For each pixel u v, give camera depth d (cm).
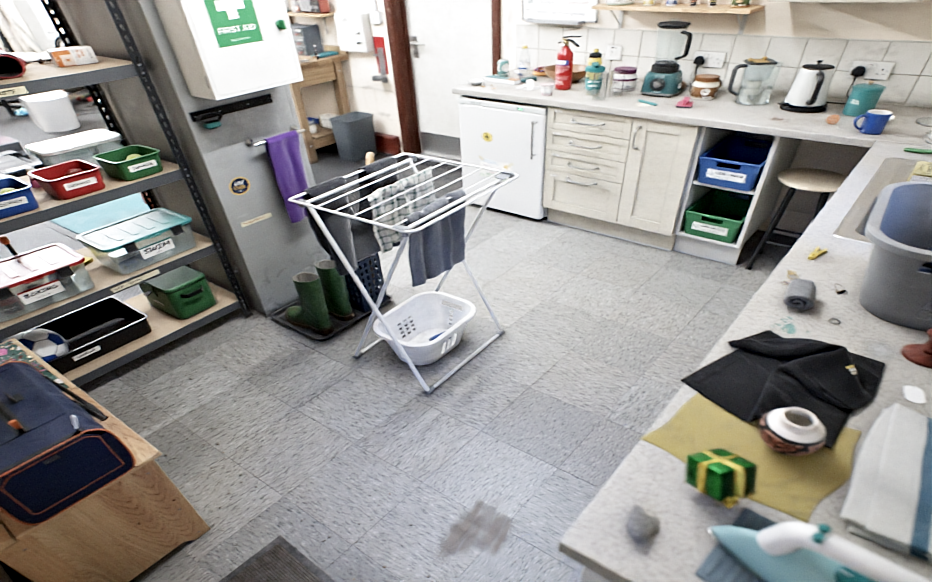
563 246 319.9
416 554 163.7
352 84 449.4
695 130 256.3
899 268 109.1
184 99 197.3
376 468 191.3
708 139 267.6
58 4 199.9
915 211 131.7
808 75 242.9
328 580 157.7
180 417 215.6
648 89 283.5
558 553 162.2
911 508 79.9
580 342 245.4
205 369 239.7
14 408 133.5
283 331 261.1
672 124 260.8
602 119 280.5
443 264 193.1
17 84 167.5
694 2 265.5
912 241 135.0
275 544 167.7
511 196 343.8
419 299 249.4
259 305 267.5
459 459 193.2
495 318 248.8
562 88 301.7
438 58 398.7
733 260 293.7
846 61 255.8
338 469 191.5
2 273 197.1
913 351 109.3
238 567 162.2
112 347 233.2
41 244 349.6
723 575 74.0
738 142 287.7
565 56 290.0
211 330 263.9
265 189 238.8
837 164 283.5
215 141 212.6
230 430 208.9
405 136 448.2
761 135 292.9
